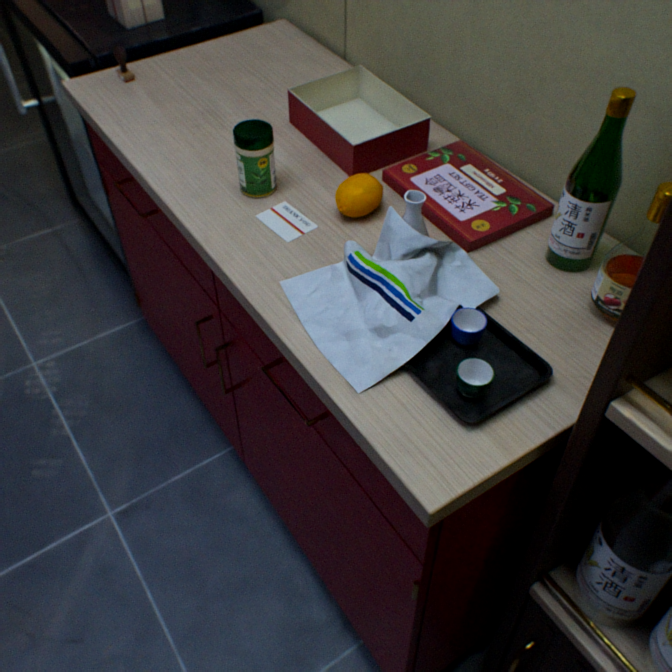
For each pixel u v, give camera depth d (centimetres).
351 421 99.1
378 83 151.0
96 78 167.8
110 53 173.0
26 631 166.7
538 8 120.1
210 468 194.3
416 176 135.0
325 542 147.1
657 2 103.4
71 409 209.4
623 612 108.7
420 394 101.9
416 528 101.4
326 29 175.1
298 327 111.6
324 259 122.8
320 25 176.6
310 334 110.1
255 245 125.7
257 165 130.0
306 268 121.3
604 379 82.1
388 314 106.5
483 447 95.6
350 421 99.3
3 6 206.8
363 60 167.0
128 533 181.9
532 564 114.1
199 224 130.1
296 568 174.5
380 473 104.5
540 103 127.3
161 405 209.6
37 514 186.5
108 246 234.2
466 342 105.5
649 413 82.0
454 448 95.5
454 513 98.3
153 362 221.3
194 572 174.5
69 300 241.2
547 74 123.6
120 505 187.4
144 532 182.0
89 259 255.7
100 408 209.4
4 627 167.5
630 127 114.3
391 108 150.3
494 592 136.7
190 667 160.1
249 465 179.8
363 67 153.9
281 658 160.7
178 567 175.4
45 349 226.0
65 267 252.9
